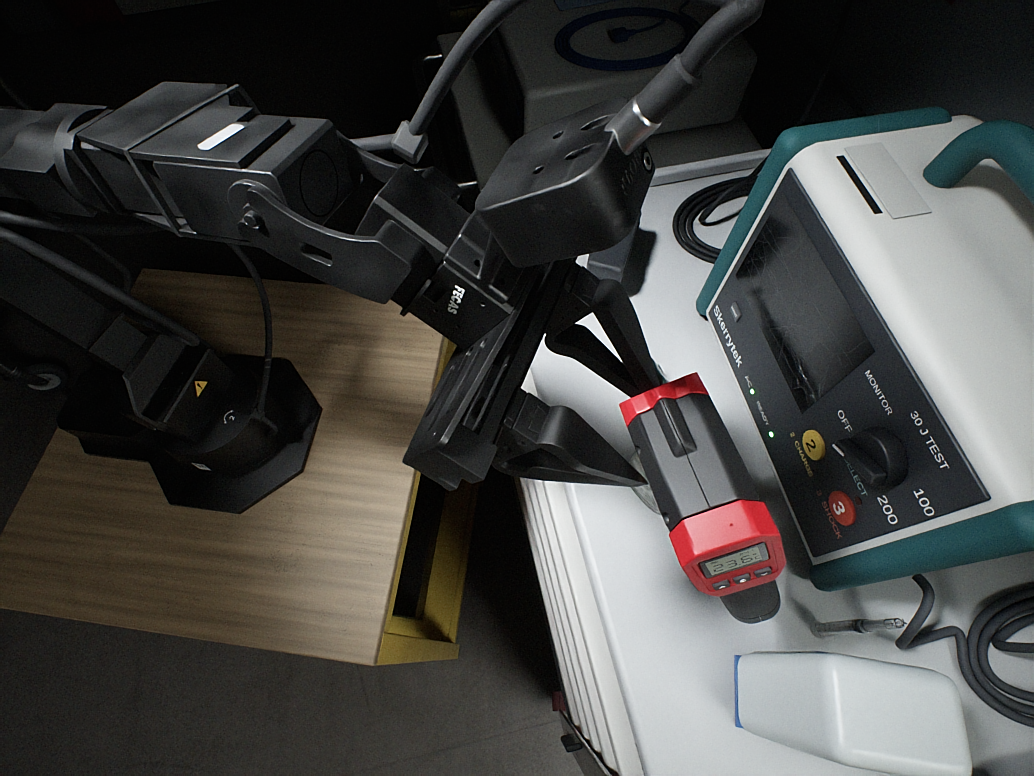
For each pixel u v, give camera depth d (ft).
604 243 0.530
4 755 4.202
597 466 0.784
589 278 0.891
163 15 8.543
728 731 1.489
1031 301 1.136
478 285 0.698
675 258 2.240
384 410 2.265
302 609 1.919
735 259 1.748
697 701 1.523
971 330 1.107
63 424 2.074
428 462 0.707
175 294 2.565
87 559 2.014
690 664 1.566
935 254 1.198
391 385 2.317
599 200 0.501
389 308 2.499
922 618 1.443
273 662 4.466
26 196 0.853
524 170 0.561
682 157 3.154
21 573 1.995
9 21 8.462
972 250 1.201
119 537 2.048
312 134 0.705
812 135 1.366
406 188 0.691
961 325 1.113
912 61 2.451
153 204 0.795
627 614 1.630
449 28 4.583
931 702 1.029
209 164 0.666
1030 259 1.186
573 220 0.520
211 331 2.464
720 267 1.821
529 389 2.110
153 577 1.979
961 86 2.258
